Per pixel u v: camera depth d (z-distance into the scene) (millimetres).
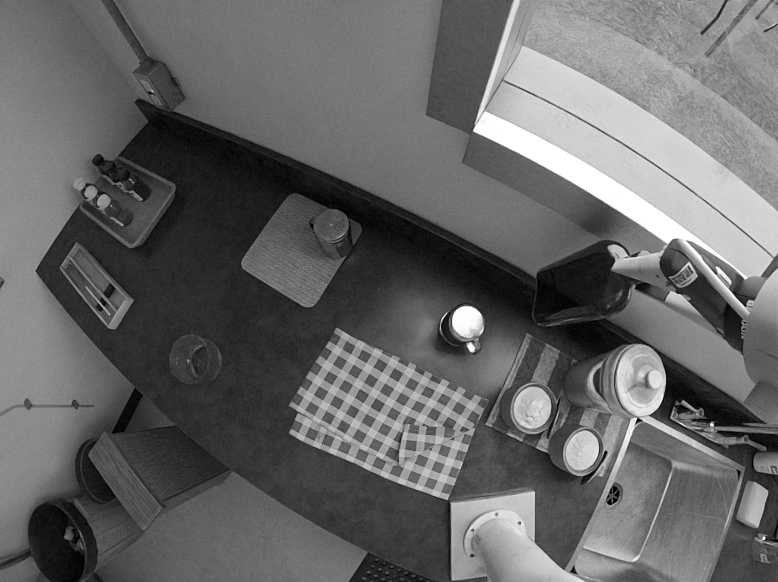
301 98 466
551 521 515
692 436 558
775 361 92
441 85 317
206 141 753
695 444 550
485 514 502
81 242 691
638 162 343
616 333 552
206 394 587
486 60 262
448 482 546
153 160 775
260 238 694
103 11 424
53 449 885
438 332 640
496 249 582
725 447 533
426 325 644
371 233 705
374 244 697
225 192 736
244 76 471
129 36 433
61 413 898
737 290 131
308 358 619
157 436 1004
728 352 406
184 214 717
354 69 366
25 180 546
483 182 444
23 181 542
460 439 572
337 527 514
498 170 377
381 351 617
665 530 627
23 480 753
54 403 855
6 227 540
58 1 407
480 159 377
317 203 723
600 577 481
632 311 494
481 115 354
